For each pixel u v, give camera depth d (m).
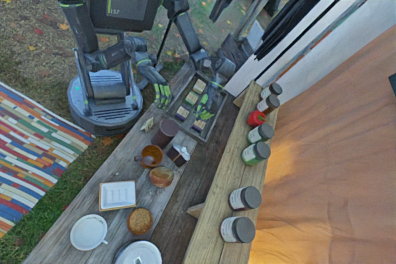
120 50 0.735
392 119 0.624
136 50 0.703
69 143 1.433
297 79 1.492
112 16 0.839
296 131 1.024
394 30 0.845
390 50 0.805
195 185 0.914
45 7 1.849
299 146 0.938
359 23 1.196
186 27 0.933
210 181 0.959
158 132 0.814
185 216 0.831
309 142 0.896
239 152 0.856
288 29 1.059
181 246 0.773
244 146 0.886
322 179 0.711
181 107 1.034
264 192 0.954
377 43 0.892
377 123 0.664
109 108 1.428
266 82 1.950
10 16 1.659
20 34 1.631
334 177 0.673
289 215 0.744
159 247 0.738
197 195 0.897
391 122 0.614
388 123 0.621
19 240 1.105
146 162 0.847
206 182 0.947
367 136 0.654
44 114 1.444
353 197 0.590
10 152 1.259
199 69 0.980
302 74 1.465
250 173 0.832
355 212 0.551
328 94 0.984
